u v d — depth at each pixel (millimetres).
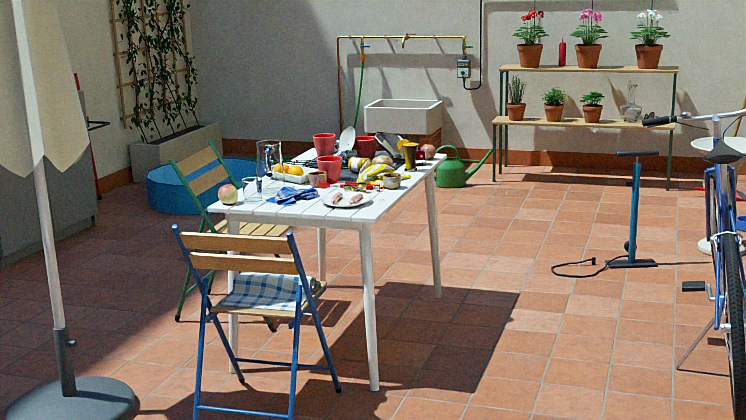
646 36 6365
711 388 3503
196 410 3192
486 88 7057
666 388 3515
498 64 6975
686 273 4715
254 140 7817
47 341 4124
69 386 3399
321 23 7335
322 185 3749
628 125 6242
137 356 3936
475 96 7102
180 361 3875
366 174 3720
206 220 4062
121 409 3378
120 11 6735
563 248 5158
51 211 5414
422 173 3955
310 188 3651
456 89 7135
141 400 3550
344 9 7240
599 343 3924
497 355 3843
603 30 6490
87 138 3145
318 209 3455
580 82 6818
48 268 3270
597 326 4099
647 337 3971
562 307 4325
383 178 3706
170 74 7314
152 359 3902
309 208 3472
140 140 7008
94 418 3306
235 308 3236
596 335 4006
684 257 4954
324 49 7389
